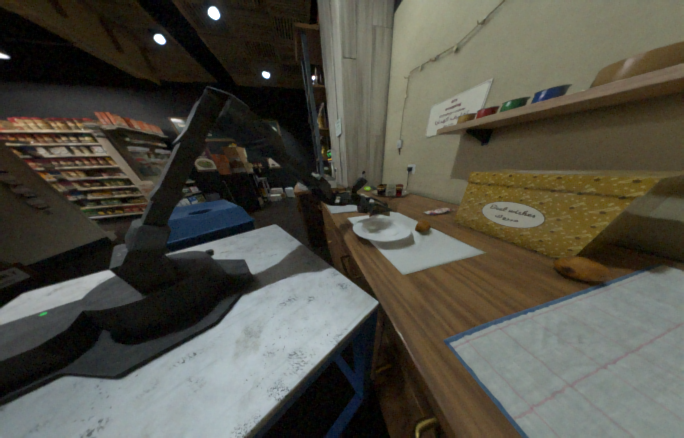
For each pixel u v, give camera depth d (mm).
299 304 230
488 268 316
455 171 763
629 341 184
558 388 149
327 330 192
